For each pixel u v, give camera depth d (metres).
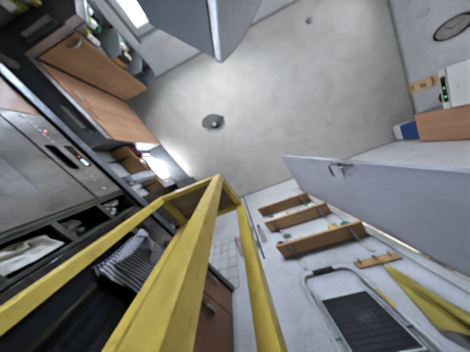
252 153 2.288
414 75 1.831
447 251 0.587
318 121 2.108
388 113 2.060
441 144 1.597
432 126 1.645
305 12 1.686
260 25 1.732
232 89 1.975
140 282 0.455
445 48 1.514
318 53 1.823
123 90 1.614
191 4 0.494
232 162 2.344
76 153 0.585
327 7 1.669
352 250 0.878
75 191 0.497
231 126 2.146
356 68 1.874
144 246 0.541
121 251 0.482
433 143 1.685
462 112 1.393
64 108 1.035
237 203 0.658
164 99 2.028
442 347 0.430
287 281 0.858
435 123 1.607
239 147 2.256
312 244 0.964
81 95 1.154
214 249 1.432
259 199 2.159
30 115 0.522
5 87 0.509
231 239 1.477
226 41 0.641
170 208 0.672
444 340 0.475
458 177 0.409
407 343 0.461
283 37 1.770
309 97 1.999
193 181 2.337
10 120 0.459
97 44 1.065
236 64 1.873
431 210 0.538
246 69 1.891
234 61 1.862
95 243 0.337
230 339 0.680
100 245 0.334
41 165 0.458
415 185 0.531
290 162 1.598
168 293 0.105
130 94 1.729
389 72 1.886
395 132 2.060
